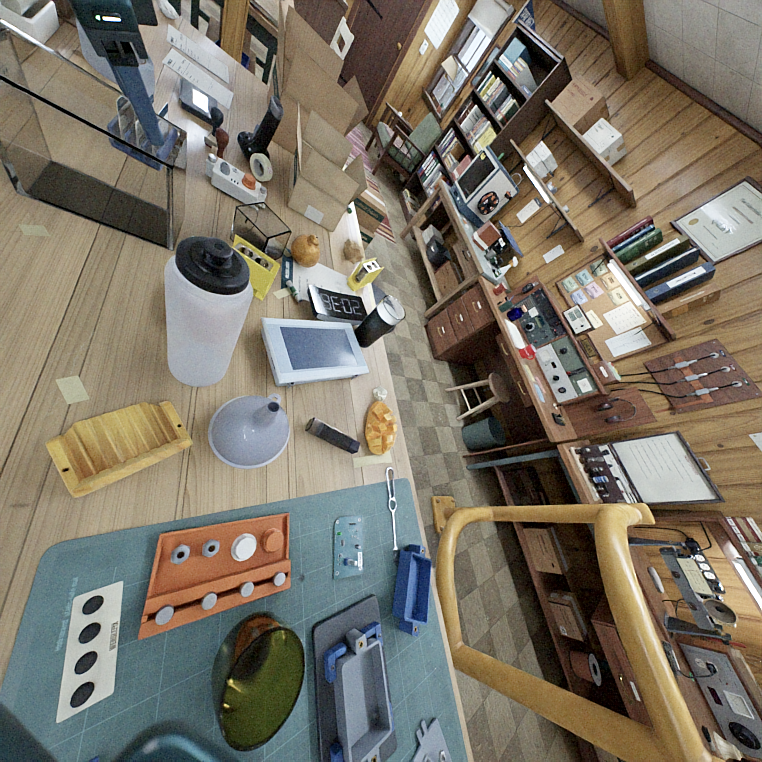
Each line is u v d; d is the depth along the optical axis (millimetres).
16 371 270
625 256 1830
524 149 2669
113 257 372
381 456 519
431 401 2223
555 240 2336
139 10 207
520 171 2679
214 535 308
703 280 1581
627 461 1765
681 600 1555
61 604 228
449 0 3400
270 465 384
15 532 230
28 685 204
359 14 3388
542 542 1774
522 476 1918
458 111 3086
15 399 262
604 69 2170
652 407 1738
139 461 235
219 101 684
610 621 1372
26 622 214
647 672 600
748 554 1355
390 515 473
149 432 310
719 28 1344
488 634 1567
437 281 2889
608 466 1561
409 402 2034
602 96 1966
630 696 1256
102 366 314
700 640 1325
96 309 334
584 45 2314
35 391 272
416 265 3267
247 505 346
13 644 208
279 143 774
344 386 538
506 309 2042
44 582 227
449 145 3188
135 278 378
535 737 1468
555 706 710
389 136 3457
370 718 319
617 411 1761
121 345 334
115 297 353
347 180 629
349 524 415
